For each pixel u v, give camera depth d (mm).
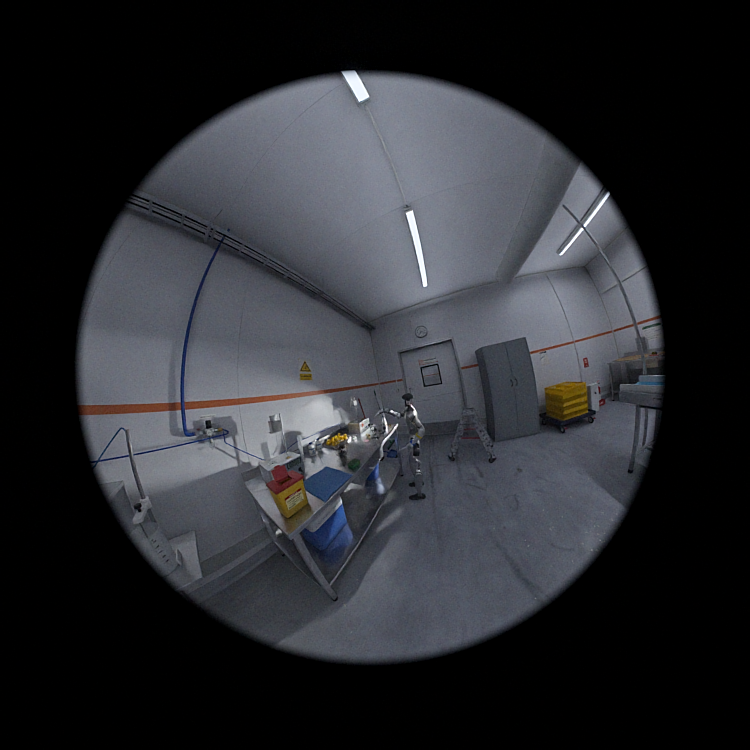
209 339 679
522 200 512
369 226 1149
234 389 816
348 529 754
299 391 1399
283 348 1312
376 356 3518
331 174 562
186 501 273
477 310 2386
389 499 1261
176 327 456
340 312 2483
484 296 2296
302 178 536
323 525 644
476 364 2399
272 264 1129
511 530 425
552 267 1297
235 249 774
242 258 899
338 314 2408
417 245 1371
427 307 2927
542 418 1609
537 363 1746
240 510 538
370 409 2774
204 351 641
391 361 3315
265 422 988
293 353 1420
